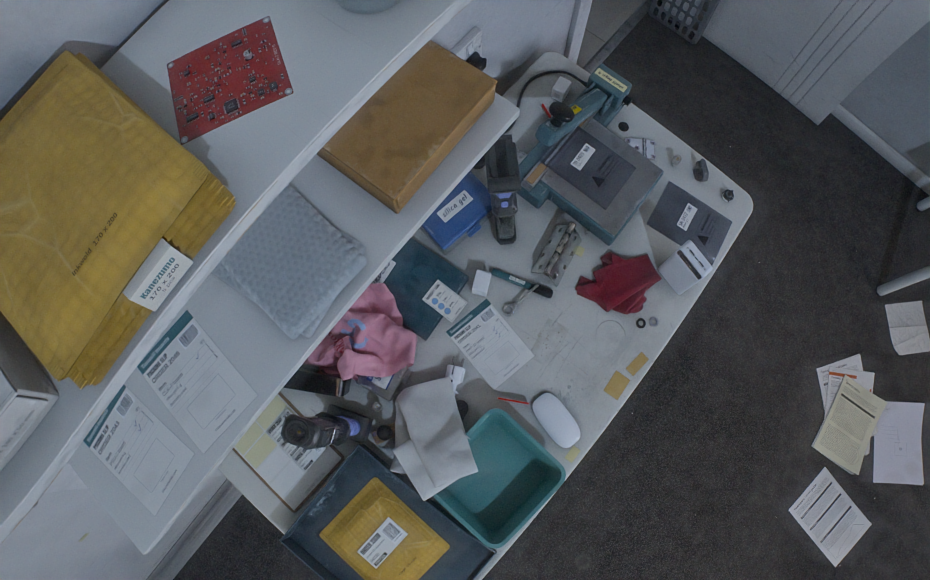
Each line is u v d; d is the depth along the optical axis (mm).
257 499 1099
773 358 1871
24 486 343
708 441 1811
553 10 1287
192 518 1701
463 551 1062
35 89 368
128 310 352
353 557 1052
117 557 1335
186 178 342
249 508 1792
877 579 1660
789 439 1799
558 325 1174
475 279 1159
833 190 2021
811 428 1804
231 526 1776
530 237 1220
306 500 1096
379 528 1059
